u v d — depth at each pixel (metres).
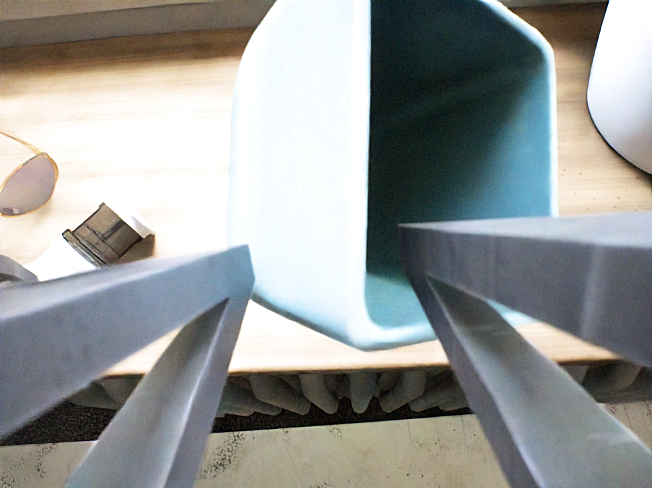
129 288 0.051
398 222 0.168
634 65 0.292
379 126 0.174
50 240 0.371
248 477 0.294
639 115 0.311
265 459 0.298
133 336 0.051
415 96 0.159
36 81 0.459
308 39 0.090
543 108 0.130
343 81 0.079
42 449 0.311
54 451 0.310
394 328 0.081
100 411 1.103
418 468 0.289
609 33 0.315
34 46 0.484
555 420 0.056
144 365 0.318
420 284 0.088
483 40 0.123
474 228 0.062
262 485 0.291
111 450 0.060
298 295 0.088
